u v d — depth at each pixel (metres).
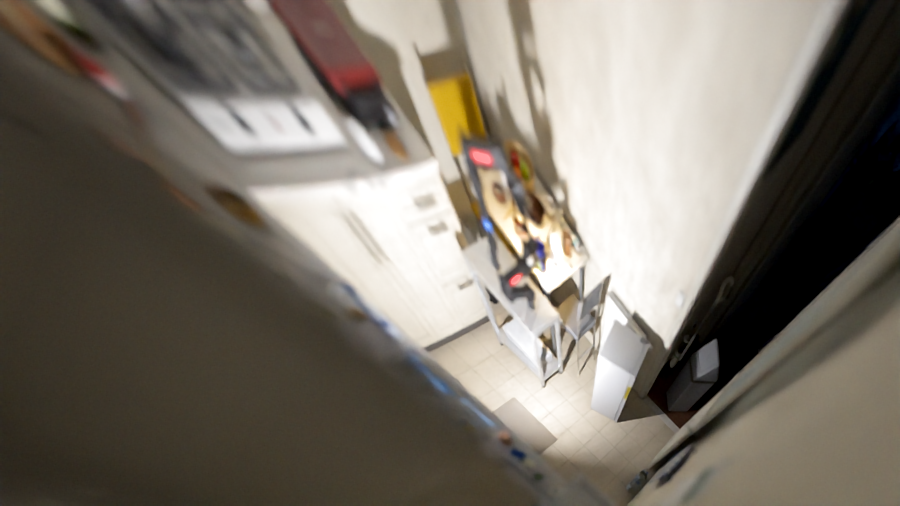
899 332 0.773
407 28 1.982
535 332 2.059
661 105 1.562
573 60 1.747
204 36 1.549
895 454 0.412
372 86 1.722
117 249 0.368
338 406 0.377
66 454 0.331
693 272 1.797
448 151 2.247
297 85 1.625
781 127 1.358
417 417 0.397
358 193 1.736
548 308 2.120
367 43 1.912
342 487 0.361
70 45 1.492
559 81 1.837
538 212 2.168
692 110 1.497
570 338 2.926
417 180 1.848
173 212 0.355
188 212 0.357
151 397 0.347
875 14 1.844
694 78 1.460
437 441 0.398
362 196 1.748
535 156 2.165
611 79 1.660
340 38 1.684
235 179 1.555
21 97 0.350
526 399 2.643
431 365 1.599
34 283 0.351
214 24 1.551
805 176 2.307
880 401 0.554
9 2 1.441
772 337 3.293
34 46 1.473
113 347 0.351
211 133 1.569
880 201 3.538
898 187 3.365
